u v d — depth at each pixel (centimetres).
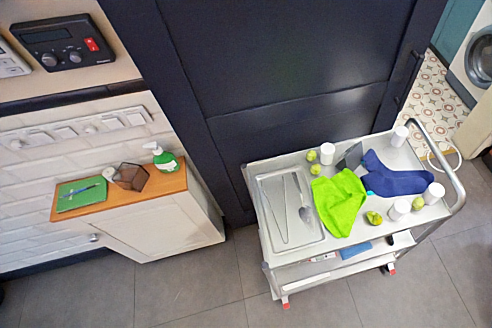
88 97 82.5
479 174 205.5
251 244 177.6
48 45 66.3
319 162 109.6
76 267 169.4
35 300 159.8
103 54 71.5
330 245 92.7
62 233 140.3
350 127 125.9
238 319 155.6
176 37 71.2
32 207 117.4
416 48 96.1
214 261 171.9
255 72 87.0
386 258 155.0
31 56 69.9
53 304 158.8
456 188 93.3
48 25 63.0
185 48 74.3
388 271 166.2
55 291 162.3
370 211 95.9
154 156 105.4
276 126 109.5
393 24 86.5
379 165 108.4
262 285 165.0
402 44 92.9
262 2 70.0
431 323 155.1
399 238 129.5
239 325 154.1
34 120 84.6
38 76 74.4
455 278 167.5
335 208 96.8
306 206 99.4
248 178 112.9
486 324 154.9
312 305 159.5
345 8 77.6
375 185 103.0
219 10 68.7
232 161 122.0
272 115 103.7
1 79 72.4
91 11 65.6
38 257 153.3
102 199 105.0
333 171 107.5
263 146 119.4
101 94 82.8
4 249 137.6
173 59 74.8
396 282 166.2
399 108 112.5
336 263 123.5
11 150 91.3
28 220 123.9
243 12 70.8
